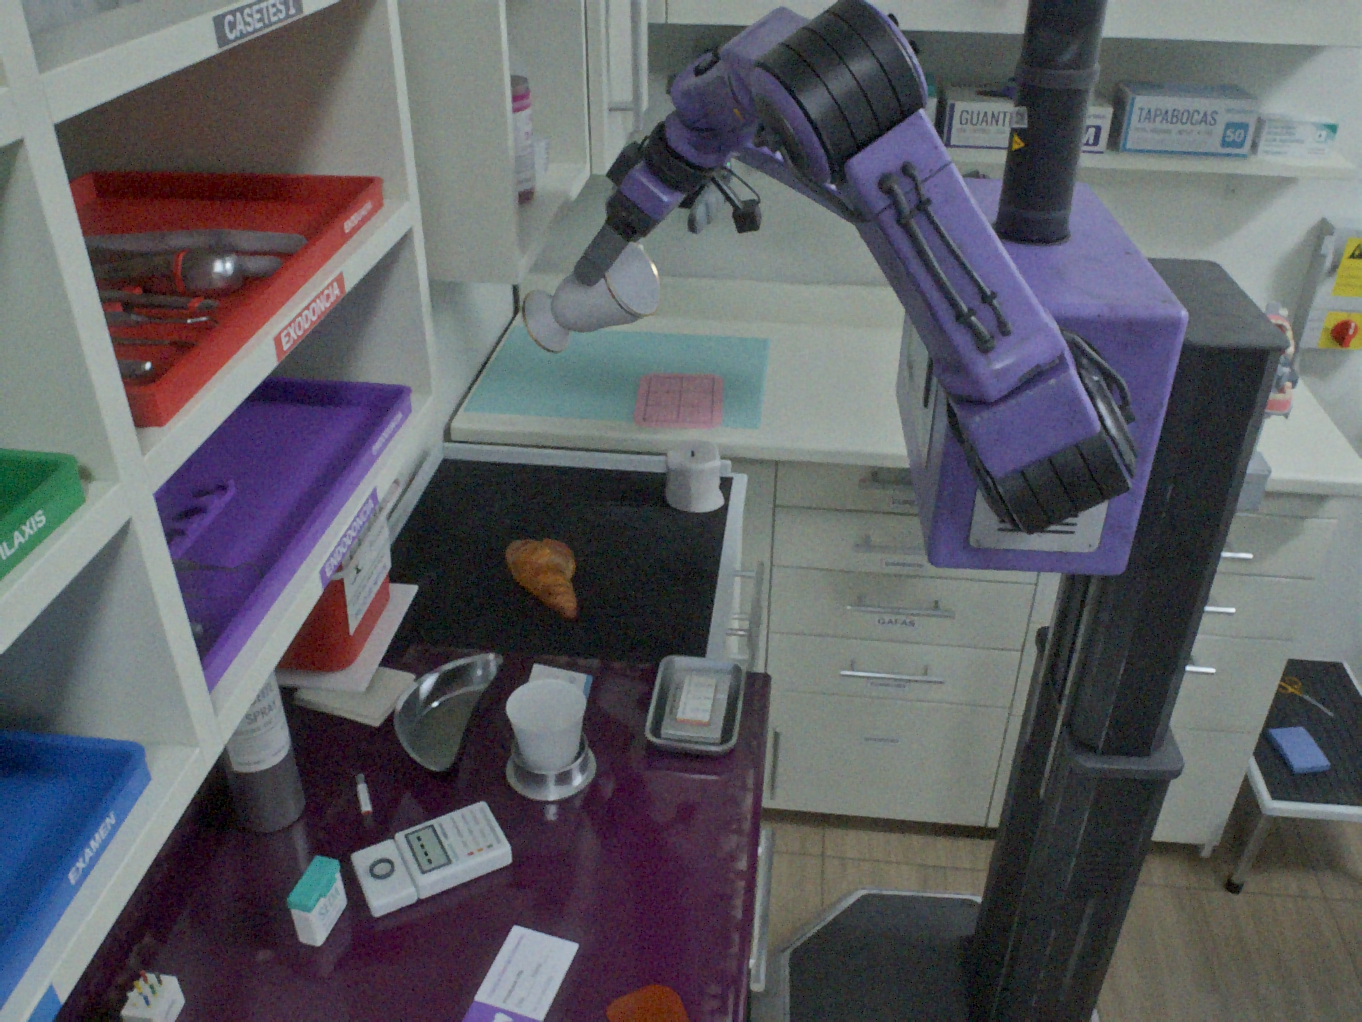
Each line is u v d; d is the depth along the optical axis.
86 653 0.475
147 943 0.894
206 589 0.589
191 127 0.704
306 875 0.889
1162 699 1.121
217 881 0.947
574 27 1.185
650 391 1.799
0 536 0.368
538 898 0.936
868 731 2.018
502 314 2.025
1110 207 1.898
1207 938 1.958
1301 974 1.895
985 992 1.517
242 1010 0.846
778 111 0.704
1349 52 1.728
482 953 0.891
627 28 1.347
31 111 0.359
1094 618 1.136
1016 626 1.862
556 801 1.026
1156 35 1.463
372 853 0.951
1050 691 1.269
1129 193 1.882
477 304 1.867
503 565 1.420
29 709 0.498
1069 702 1.195
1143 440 0.899
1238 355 0.927
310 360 0.781
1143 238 1.918
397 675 1.155
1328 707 2.131
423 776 1.051
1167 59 1.767
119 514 0.424
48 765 0.479
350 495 0.669
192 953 0.887
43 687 0.489
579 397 1.788
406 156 0.699
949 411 0.897
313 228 0.660
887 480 1.748
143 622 0.461
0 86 0.349
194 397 0.482
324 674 1.026
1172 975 1.896
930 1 1.475
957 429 0.905
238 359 0.514
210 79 0.686
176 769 0.484
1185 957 1.926
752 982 0.952
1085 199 1.068
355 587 1.007
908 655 1.919
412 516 1.514
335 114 0.689
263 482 0.680
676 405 1.759
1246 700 1.886
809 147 0.704
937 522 0.956
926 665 1.924
